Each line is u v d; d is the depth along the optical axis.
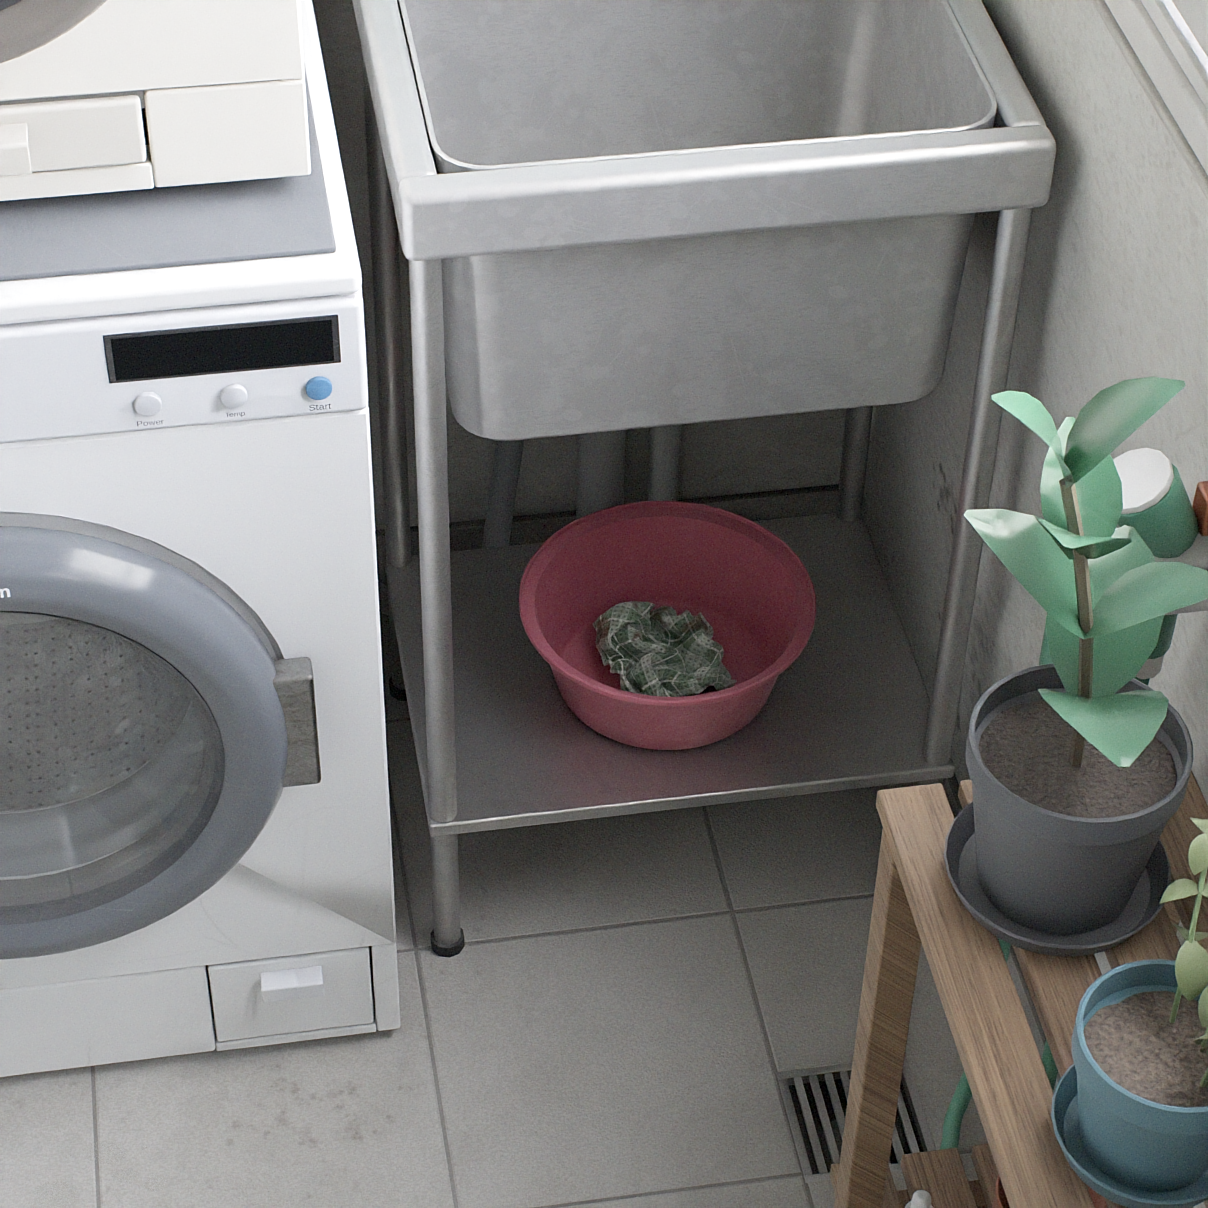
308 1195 2.329
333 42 2.417
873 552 2.673
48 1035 2.368
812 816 2.659
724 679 2.522
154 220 1.903
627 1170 2.352
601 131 2.375
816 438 2.826
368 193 2.369
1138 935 1.769
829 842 2.634
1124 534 1.720
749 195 1.984
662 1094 2.411
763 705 2.500
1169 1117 1.543
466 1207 2.322
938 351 2.175
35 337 1.862
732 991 2.498
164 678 2.453
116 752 2.416
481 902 2.573
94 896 2.205
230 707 2.068
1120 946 1.762
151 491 1.975
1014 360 2.244
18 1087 2.409
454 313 2.083
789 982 2.506
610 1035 2.459
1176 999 1.601
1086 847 1.681
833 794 2.681
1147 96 1.863
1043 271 2.143
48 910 2.206
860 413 2.613
